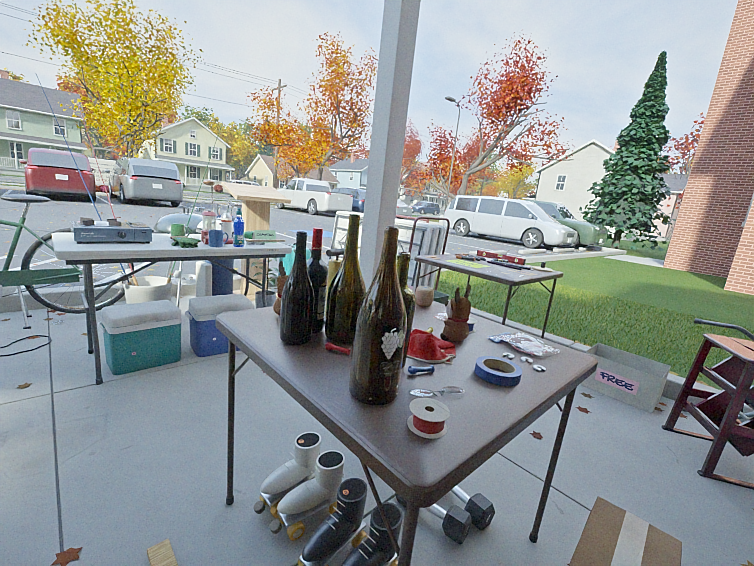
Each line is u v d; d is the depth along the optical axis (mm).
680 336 3854
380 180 1550
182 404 1780
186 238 2040
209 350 2298
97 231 1797
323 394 723
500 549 1190
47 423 1542
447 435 634
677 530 1337
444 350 1000
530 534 1234
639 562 766
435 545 1181
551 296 2828
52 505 1170
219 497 1274
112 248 1741
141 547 1070
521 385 851
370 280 1647
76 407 1667
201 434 1583
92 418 1606
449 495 1395
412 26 1452
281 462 1472
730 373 1821
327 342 980
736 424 1754
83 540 1070
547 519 1330
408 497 523
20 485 1228
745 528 1377
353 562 959
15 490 1207
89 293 1814
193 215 2955
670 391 2396
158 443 1500
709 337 1815
